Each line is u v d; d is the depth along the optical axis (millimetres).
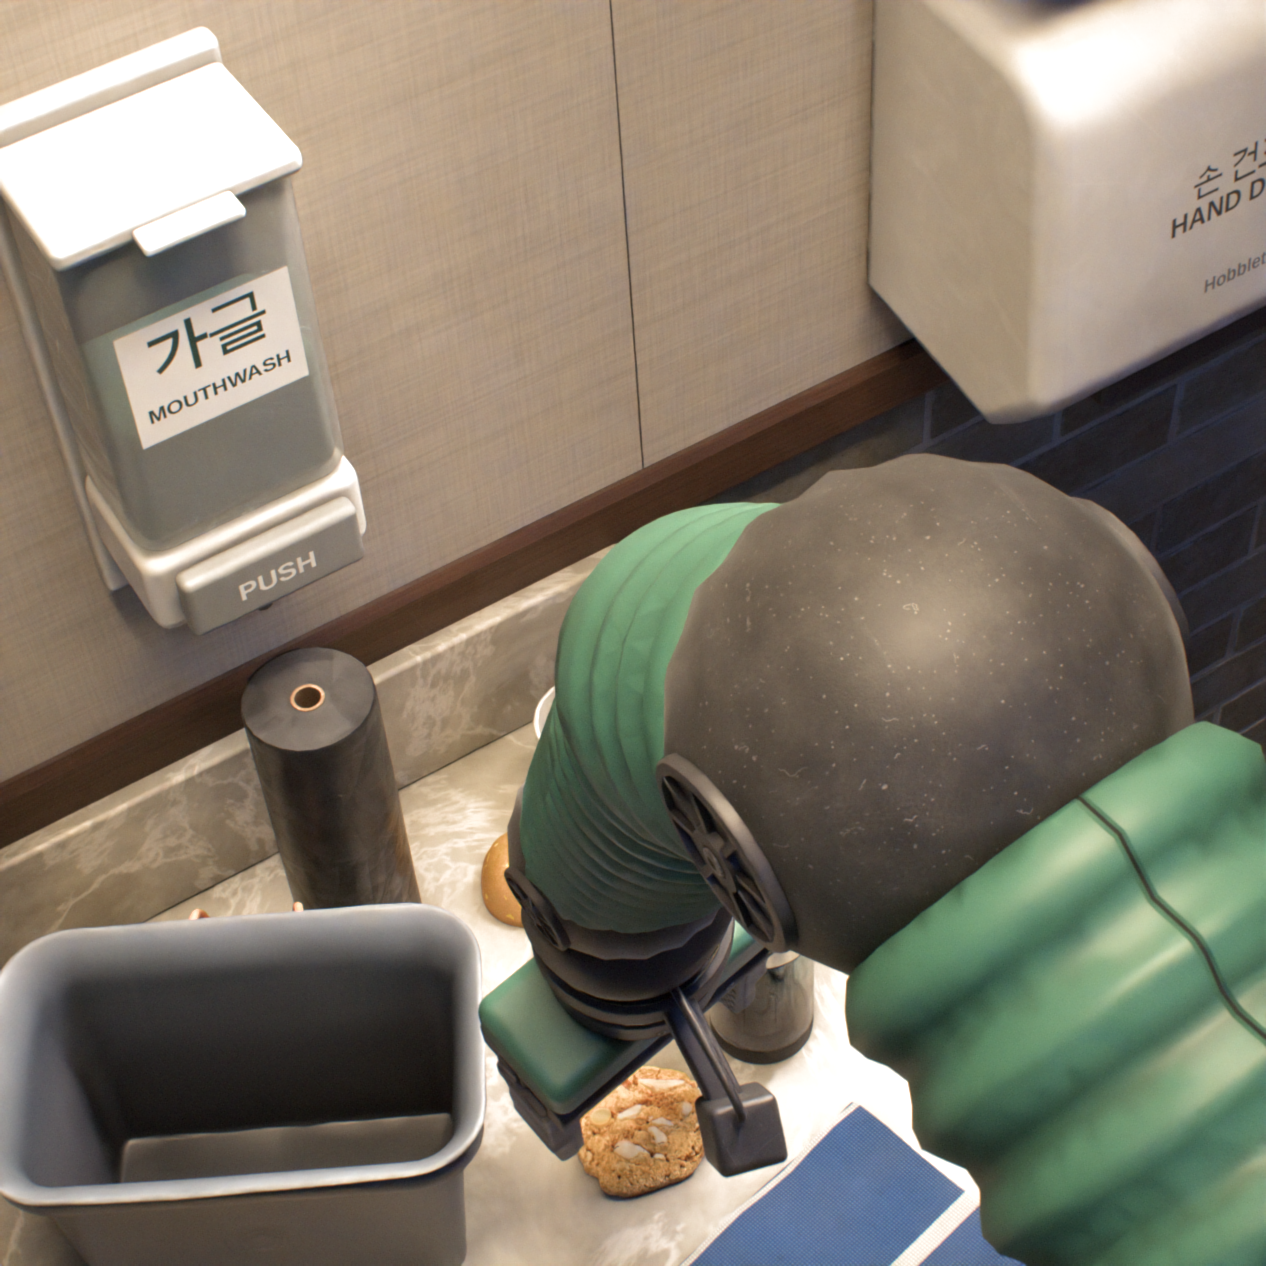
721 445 1214
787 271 1165
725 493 1252
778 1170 1068
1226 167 1067
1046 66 991
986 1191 387
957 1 1015
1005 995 368
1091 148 1009
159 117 857
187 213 824
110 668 1077
